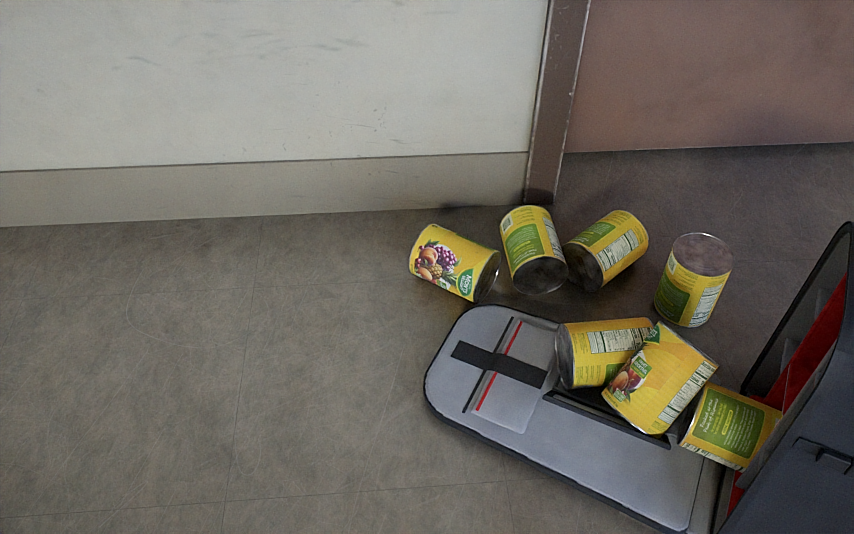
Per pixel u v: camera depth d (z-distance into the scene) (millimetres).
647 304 954
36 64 858
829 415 538
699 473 762
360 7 842
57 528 726
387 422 819
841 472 557
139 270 977
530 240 932
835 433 546
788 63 1074
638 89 1085
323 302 944
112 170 976
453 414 805
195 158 980
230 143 967
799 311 716
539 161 1022
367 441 802
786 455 584
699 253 879
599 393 823
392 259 1002
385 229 1045
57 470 770
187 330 907
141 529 727
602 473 759
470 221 1061
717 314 944
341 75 906
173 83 893
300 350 888
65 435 799
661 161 1172
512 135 999
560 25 868
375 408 832
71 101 899
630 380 732
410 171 1024
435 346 897
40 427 806
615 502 737
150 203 1024
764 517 643
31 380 849
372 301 947
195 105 919
